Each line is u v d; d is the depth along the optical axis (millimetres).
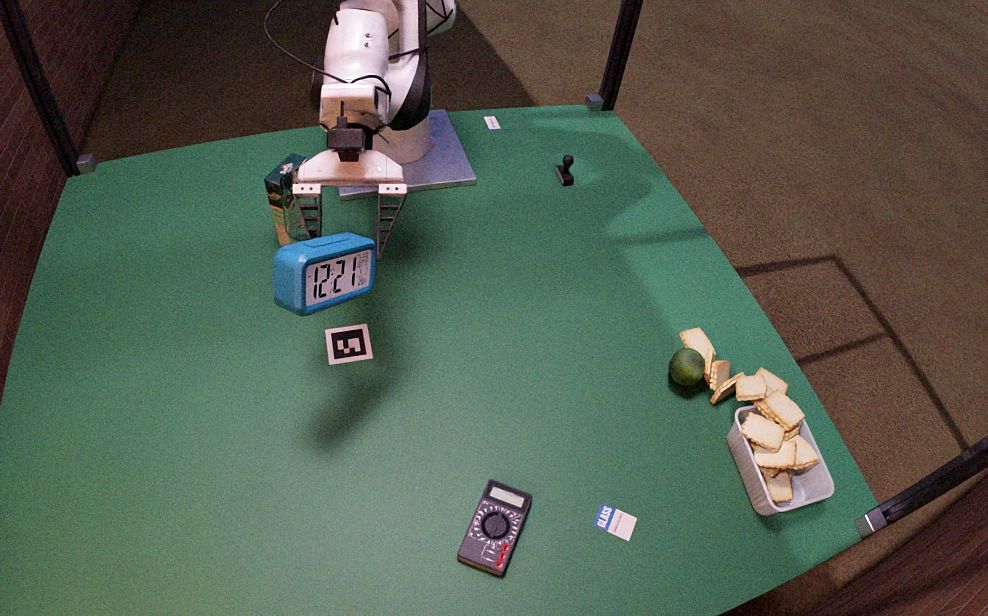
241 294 991
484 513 749
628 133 1439
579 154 1350
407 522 756
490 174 1266
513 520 745
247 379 880
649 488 811
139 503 726
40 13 2108
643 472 828
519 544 746
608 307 1037
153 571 666
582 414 888
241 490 760
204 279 1007
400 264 1067
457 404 884
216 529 719
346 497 771
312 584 686
